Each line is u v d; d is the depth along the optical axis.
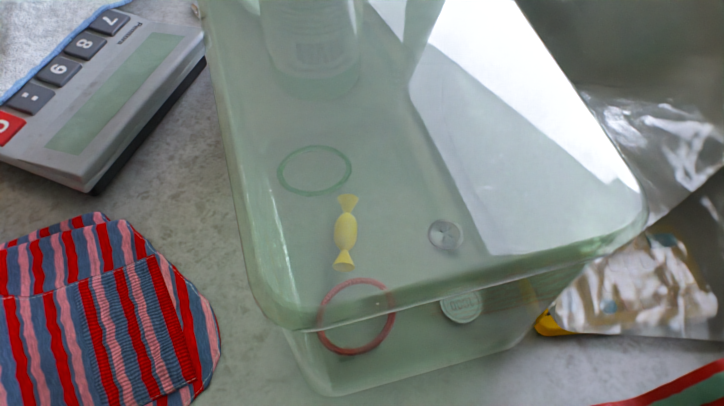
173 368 0.296
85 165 0.339
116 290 0.320
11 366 0.291
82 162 0.340
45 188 0.370
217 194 0.369
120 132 0.357
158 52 0.400
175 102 0.410
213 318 0.317
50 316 0.306
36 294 0.314
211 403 0.294
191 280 0.334
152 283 0.323
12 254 0.327
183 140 0.394
